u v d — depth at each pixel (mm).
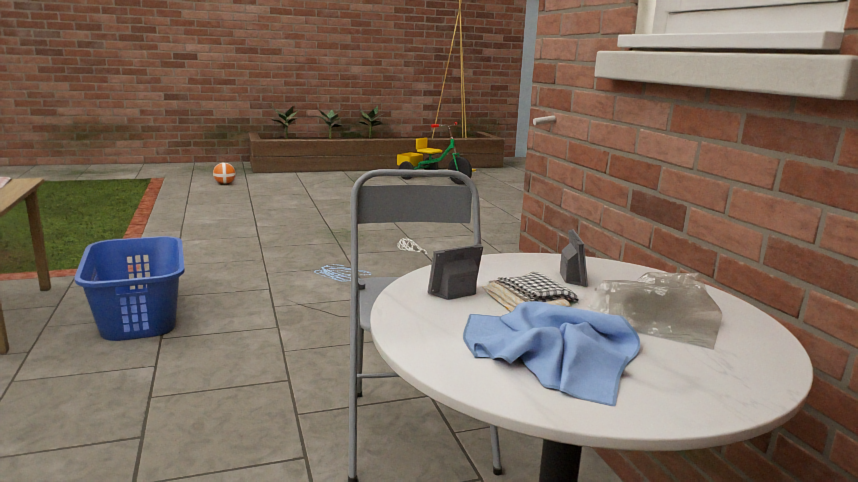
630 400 801
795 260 1175
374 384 2215
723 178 1334
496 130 7098
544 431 740
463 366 871
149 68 5804
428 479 1735
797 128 1154
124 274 2850
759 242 1252
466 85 6829
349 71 6388
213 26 5869
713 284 1380
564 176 1954
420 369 859
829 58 1026
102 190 4887
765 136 1222
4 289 2912
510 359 859
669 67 1391
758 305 1266
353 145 5997
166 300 2471
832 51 1089
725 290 1348
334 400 2105
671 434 732
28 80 5528
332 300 2938
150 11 5670
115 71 5722
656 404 794
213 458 1786
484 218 4505
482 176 6049
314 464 1778
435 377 839
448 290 1098
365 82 6472
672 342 972
